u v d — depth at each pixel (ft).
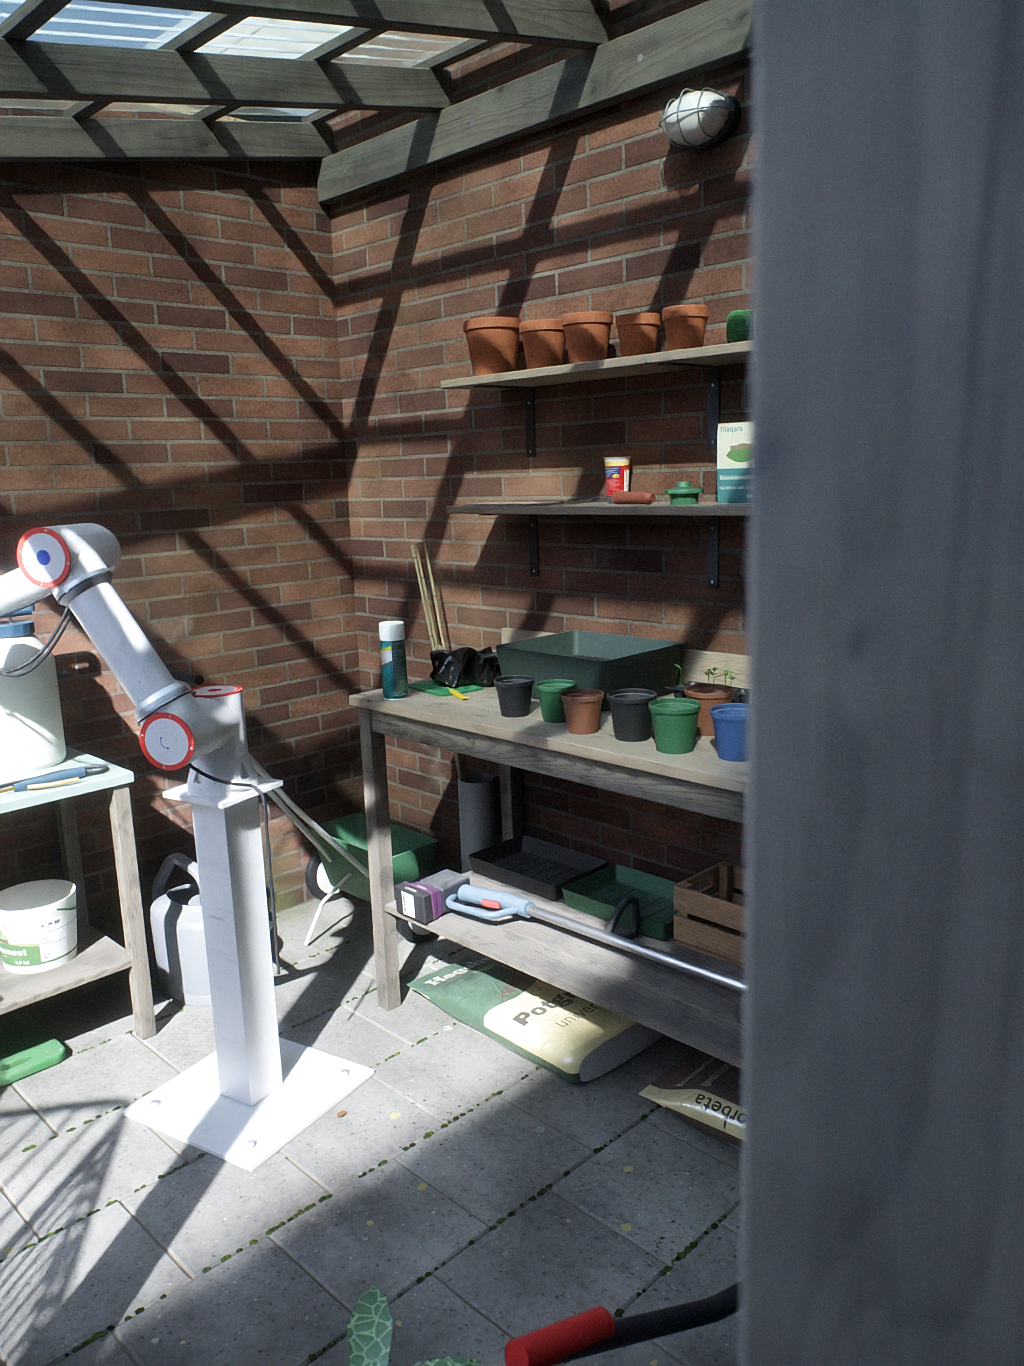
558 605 9.172
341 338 10.746
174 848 10.147
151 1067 8.239
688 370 7.821
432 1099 7.690
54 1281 6.057
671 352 7.089
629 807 8.964
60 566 6.544
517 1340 3.318
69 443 8.994
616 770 6.639
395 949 8.938
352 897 11.421
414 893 8.374
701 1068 7.628
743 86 7.135
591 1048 7.772
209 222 9.654
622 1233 6.287
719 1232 6.260
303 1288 5.940
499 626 9.757
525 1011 8.281
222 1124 7.406
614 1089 7.734
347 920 10.835
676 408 7.953
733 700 7.458
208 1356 5.501
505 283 8.997
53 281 8.747
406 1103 7.651
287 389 10.435
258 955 7.544
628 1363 5.368
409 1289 5.929
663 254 7.811
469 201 9.142
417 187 9.580
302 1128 7.353
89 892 9.592
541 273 8.690
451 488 9.920
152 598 9.690
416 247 9.720
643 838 8.908
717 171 7.380
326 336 10.683
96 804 9.541
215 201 9.671
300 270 10.382
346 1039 8.551
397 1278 5.989
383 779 8.624
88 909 9.604
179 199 9.428
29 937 8.259
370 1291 3.401
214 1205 6.645
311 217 10.400
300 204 10.297
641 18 7.616
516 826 9.834
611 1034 7.924
